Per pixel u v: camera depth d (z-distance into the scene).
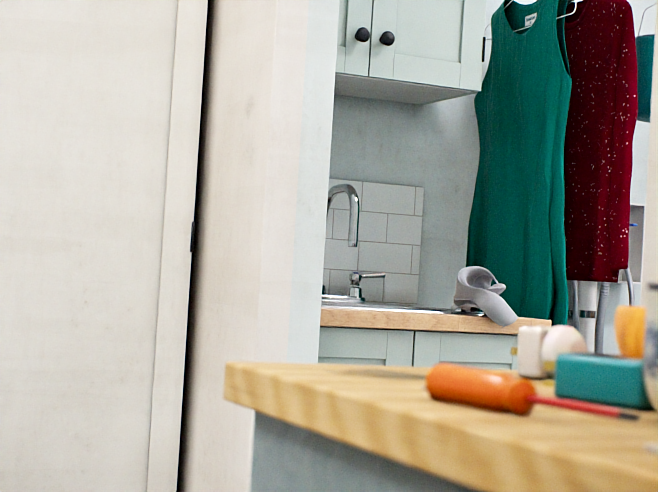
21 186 2.337
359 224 3.169
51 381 2.359
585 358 0.772
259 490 0.937
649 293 0.672
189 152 2.459
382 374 0.895
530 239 2.936
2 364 2.323
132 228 2.422
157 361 2.434
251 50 2.284
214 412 2.339
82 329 2.383
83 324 2.384
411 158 3.239
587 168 3.001
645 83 3.143
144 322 2.431
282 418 0.835
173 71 2.450
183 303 2.455
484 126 3.187
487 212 3.131
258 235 2.185
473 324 2.589
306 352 2.201
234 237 2.301
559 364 0.784
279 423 0.909
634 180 3.521
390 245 3.205
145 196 2.432
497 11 3.151
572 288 3.304
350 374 0.892
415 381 0.865
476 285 2.682
